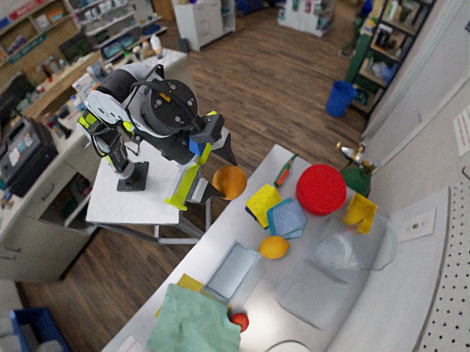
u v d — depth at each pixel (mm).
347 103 1804
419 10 958
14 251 732
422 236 343
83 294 1198
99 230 1517
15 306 893
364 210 604
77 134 932
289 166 700
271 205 627
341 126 1952
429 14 734
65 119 1035
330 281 502
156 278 1303
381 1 1580
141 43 3524
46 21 1219
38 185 786
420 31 888
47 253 1005
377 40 1269
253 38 3223
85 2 2046
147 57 1293
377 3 1644
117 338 427
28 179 729
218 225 630
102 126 386
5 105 623
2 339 492
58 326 998
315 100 2186
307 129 1950
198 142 229
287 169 693
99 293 1216
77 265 1335
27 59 1330
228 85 2414
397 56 1269
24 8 1362
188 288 525
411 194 507
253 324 459
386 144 1185
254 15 4116
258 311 479
